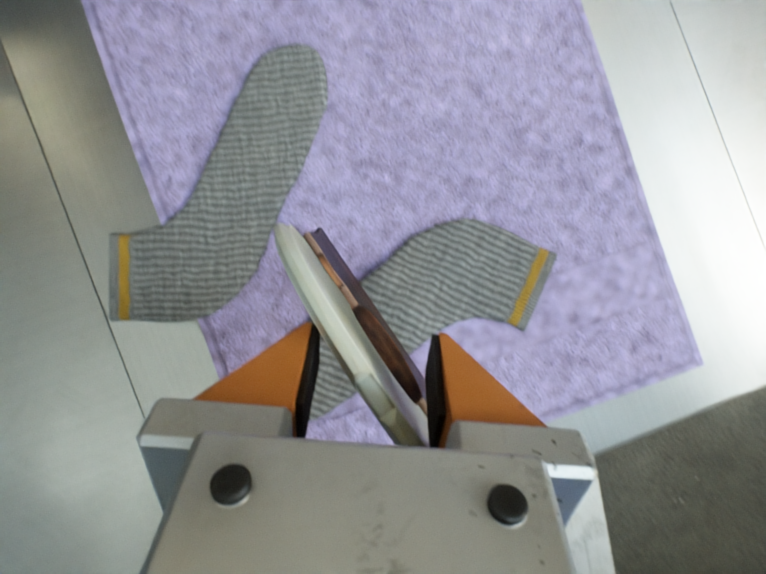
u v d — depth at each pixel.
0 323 0.320
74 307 0.323
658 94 0.345
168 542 0.066
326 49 0.330
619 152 0.338
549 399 0.333
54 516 0.319
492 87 0.335
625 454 1.153
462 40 0.335
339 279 0.179
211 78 0.326
